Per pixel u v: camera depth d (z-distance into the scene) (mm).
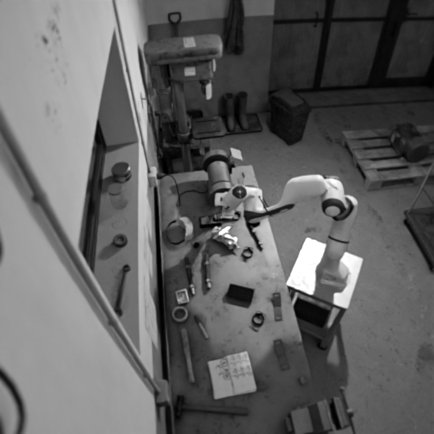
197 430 1485
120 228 1478
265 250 2080
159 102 4157
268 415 1516
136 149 1798
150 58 2177
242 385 1591
